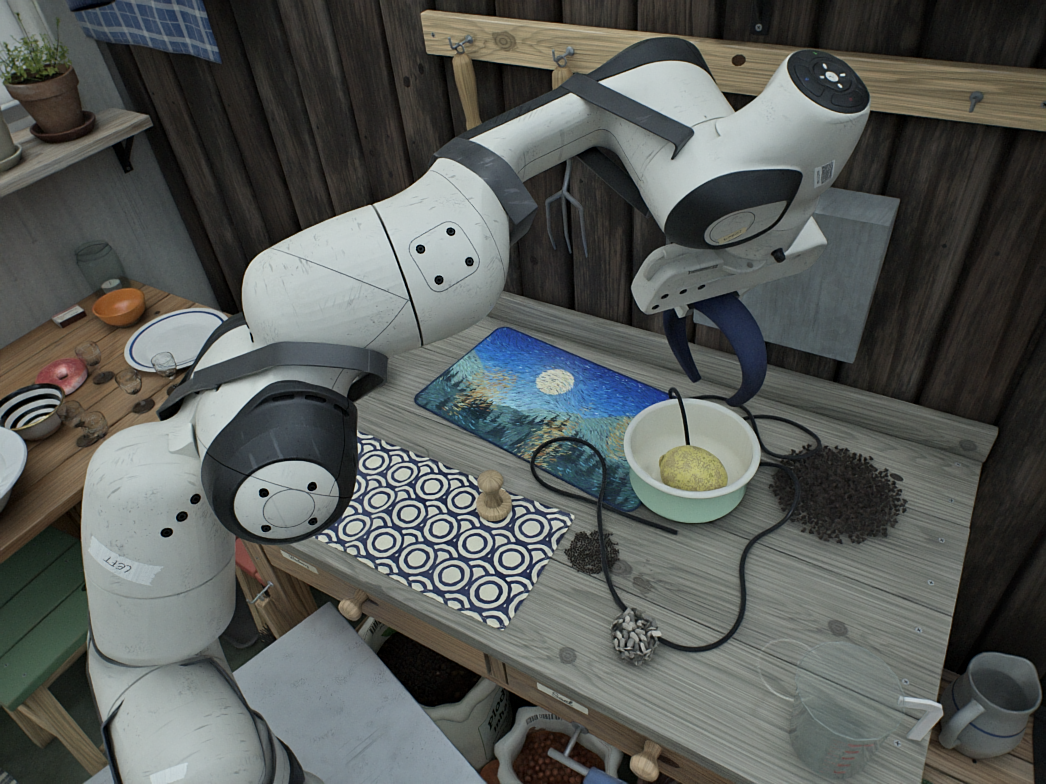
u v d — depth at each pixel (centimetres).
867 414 111.3
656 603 93.9
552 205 120.2
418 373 130.0
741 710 83.3
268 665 110.4
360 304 51.4
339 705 105.1
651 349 125.0
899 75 82.6
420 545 102.8
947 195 89.5
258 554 118.2
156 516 54.9
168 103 153.6
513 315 136.9
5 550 116.4
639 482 101.5
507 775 132.7
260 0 124.9
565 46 100.1
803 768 78.5
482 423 119.4
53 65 146.4
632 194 66.3
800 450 110.7
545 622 92.9
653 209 61.4
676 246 72.3
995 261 91.4
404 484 110.8
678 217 59.0
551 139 61.3
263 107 142.6
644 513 104.2
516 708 167.2
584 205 116.8
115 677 67.9
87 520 56.0
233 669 179.3
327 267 51.0
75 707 175.4
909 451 109.1
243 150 151.0
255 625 187.3
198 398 56.7
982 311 95.8
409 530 104.8
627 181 66.7
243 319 61.4
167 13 122.9
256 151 148.9
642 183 61.7
